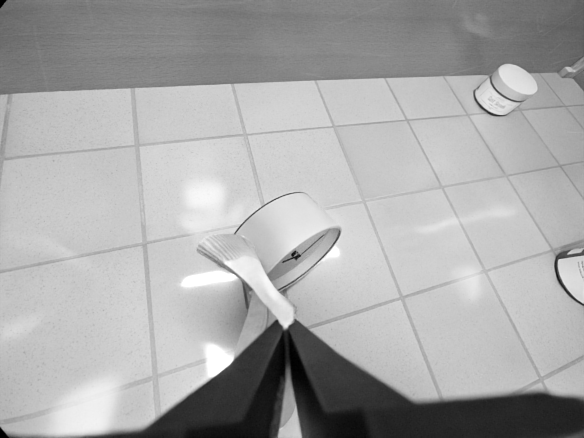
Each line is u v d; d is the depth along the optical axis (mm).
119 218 297
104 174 313
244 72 392
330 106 427
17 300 250
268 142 376
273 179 354
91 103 346
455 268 355
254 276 107
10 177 292
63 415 225
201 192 327
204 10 299
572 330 353
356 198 367
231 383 54
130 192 310
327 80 450
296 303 298
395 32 394
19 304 249
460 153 444
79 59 314
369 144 411
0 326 240
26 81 321
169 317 268
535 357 328
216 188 333
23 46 284
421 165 415
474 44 460
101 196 302
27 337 241
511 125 501
